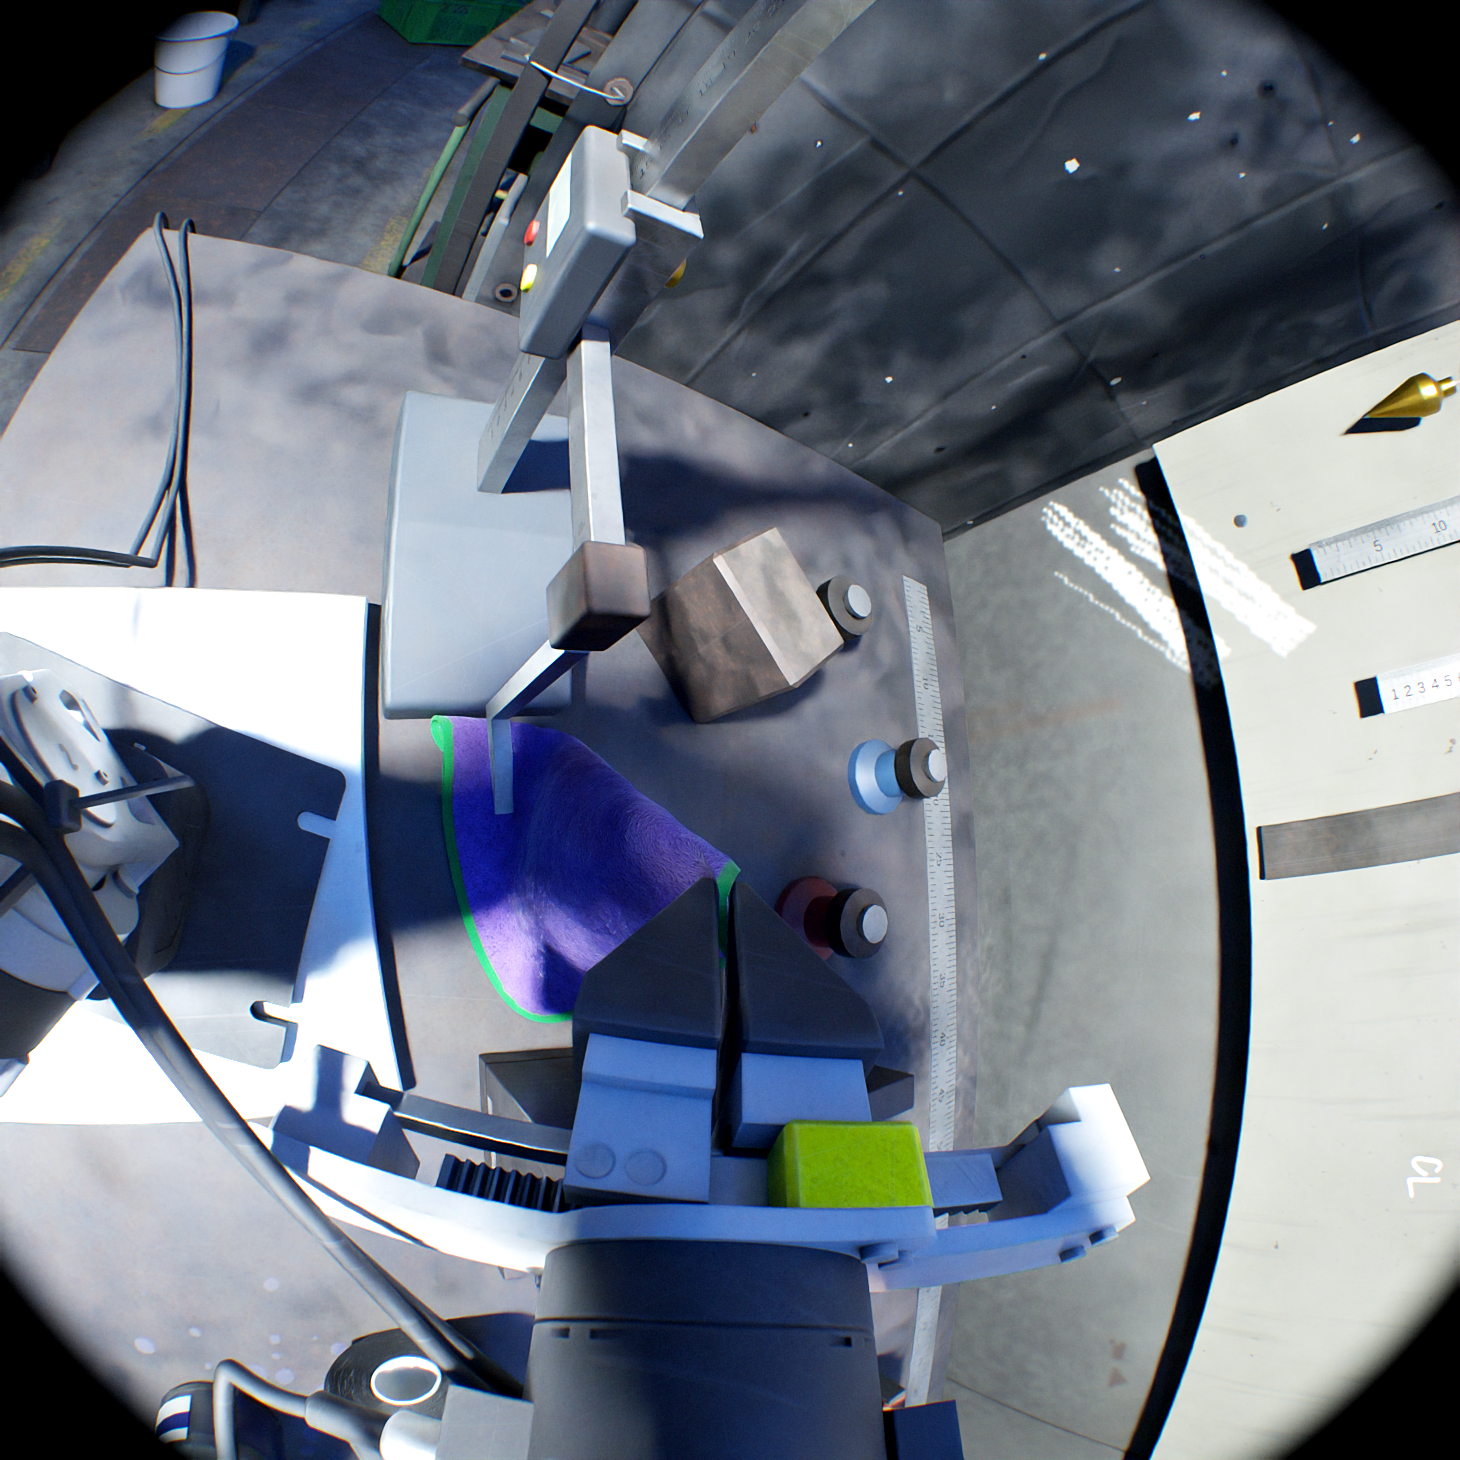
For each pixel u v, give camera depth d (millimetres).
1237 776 368
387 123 1088
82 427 160
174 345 191
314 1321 151
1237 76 187
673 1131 85
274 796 194
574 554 141
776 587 284
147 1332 97
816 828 391
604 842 193
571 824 212
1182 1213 311
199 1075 56
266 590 220
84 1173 113
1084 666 494
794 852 376
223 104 739
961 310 534
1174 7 153
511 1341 200
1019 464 793
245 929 177
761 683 293
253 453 220
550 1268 65
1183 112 245
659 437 377
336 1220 177
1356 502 264
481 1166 91
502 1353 194
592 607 136
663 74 295
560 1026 267
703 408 409
